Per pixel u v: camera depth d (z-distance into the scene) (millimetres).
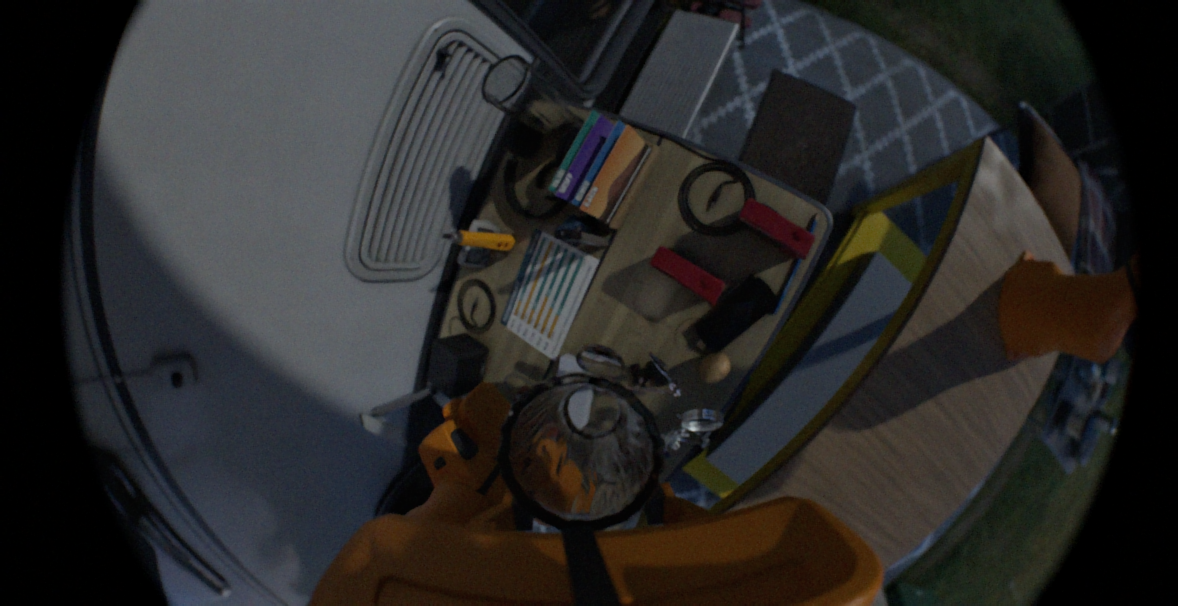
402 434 441
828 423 352
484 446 294
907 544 258
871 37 727
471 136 544
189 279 175
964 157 267
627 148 422
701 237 455
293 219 320
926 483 264
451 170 556
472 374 592
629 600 63
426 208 541
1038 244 160
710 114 1058
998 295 218
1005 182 194
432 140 473
